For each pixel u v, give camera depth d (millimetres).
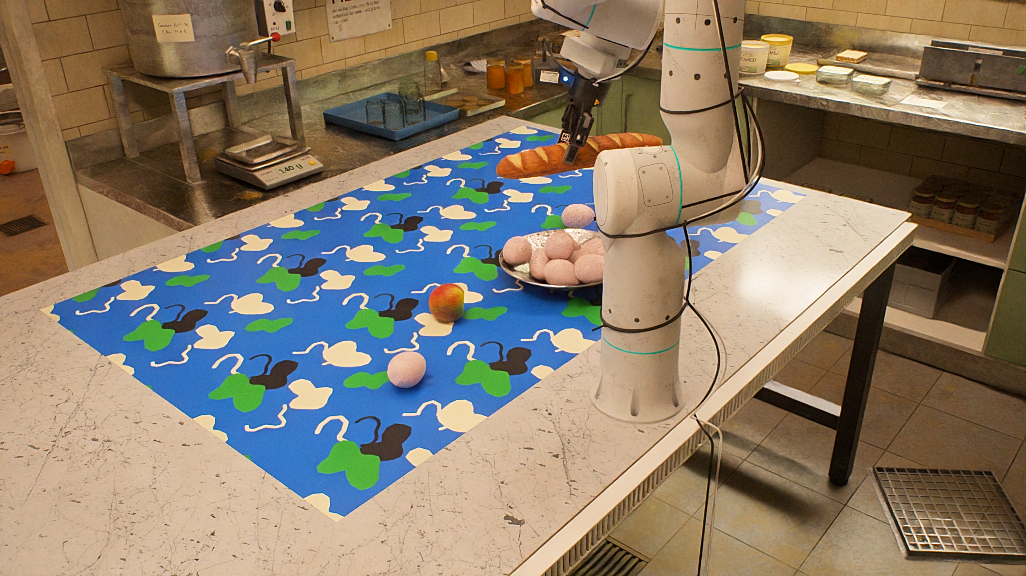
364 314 1682
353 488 1241
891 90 2811
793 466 2493
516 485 1240
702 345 1558
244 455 1311
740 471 2479
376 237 1996
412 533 1160
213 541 1155
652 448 1311
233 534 1166
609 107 3338
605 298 1322
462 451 1309
